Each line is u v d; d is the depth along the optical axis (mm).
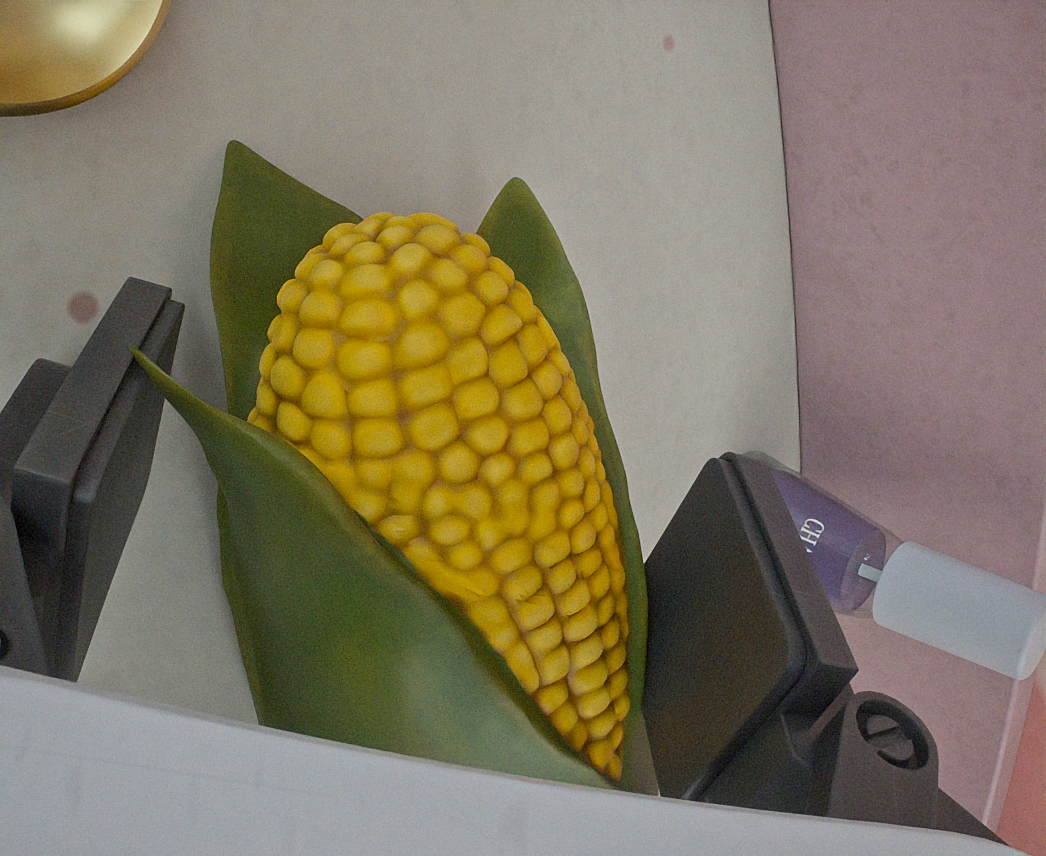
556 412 110
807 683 94
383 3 135
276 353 110
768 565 106
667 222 189
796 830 57
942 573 187
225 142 126
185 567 139
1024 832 267
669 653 120
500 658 107
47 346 117
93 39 96
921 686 246
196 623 143
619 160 176
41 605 75
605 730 117
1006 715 226
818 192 205
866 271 205
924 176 183
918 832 60
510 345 106
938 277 191
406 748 108
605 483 121
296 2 126
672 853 52
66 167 112
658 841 52
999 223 175
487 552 105
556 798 52
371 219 111
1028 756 254
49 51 94
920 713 250
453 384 102
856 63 183
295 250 126
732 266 207
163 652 140
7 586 67
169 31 116
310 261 108
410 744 108
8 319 112
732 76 191
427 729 107
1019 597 176
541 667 110
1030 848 267
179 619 140
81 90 93
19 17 94
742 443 227
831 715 99
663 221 188
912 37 170
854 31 179
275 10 124
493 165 157
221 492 118
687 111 184
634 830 52
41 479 74
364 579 99
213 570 142
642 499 207
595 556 114
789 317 227
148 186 120
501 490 104
